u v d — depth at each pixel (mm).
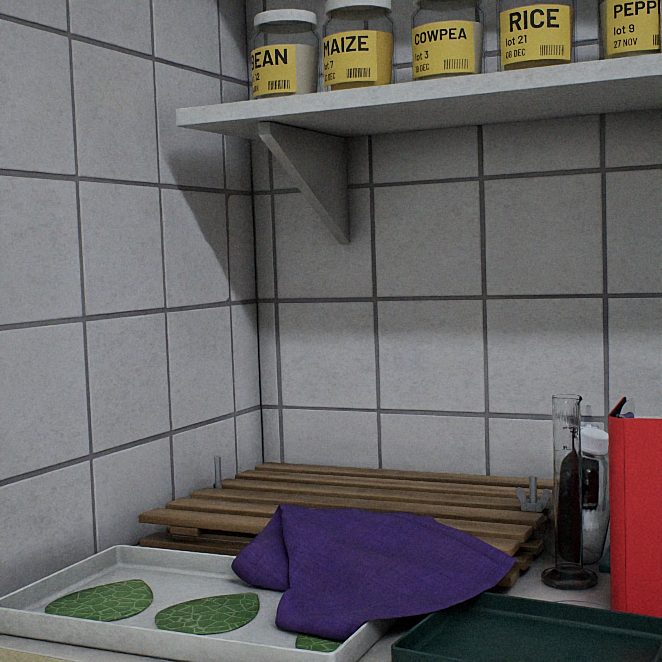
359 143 1327
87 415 1086
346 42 1142
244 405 1384
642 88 1006
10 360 983
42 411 1023
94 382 1096
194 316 1272
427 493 1166
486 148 1253
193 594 969
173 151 1231
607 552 1040
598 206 1199
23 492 999
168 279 1221
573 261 1217
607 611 840
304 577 943
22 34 997
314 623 840
